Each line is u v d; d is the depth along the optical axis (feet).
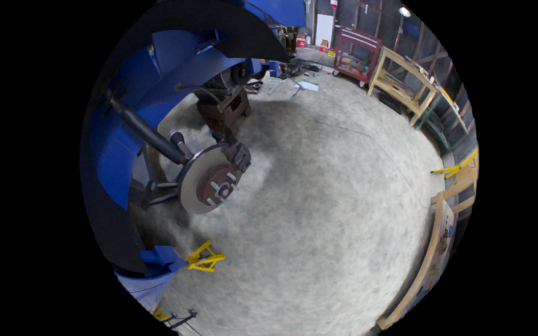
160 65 0.514
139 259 0.343
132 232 0.541
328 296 1.415
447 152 1.968
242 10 0.285
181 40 0.468
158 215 2.344
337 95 4.170
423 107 2.380
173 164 3.128
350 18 2.972
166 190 2.724
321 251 2.004
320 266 1.842
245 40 0.706
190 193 0.984
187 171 0.869
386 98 4.140
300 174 2.810
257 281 1.739
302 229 2.262
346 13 2.778
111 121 0.322
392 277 1.204
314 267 1.846
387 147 3.009
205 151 1.011
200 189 1.038
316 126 3.432
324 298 1.400
